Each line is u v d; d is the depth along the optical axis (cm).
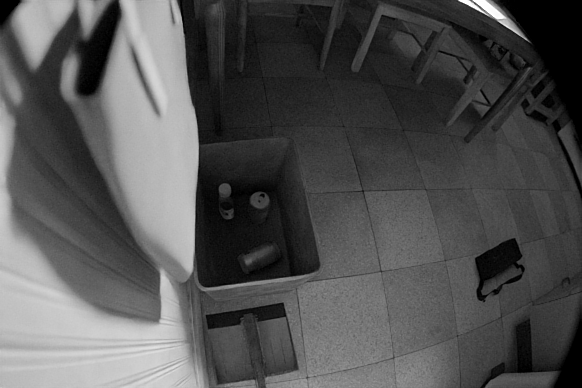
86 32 12.8
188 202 37.6
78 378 16.8
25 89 12.1
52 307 15.6
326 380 83.9
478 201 111.1
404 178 110.5
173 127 26.7
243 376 82.8
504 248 96.0
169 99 25.6
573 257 108.0
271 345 86.4
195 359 70.3
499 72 82.3
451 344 89.1
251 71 124.4
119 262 30.0
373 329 90.1
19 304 12.0
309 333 88.8
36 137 14.4
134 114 17.3
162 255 27.6
